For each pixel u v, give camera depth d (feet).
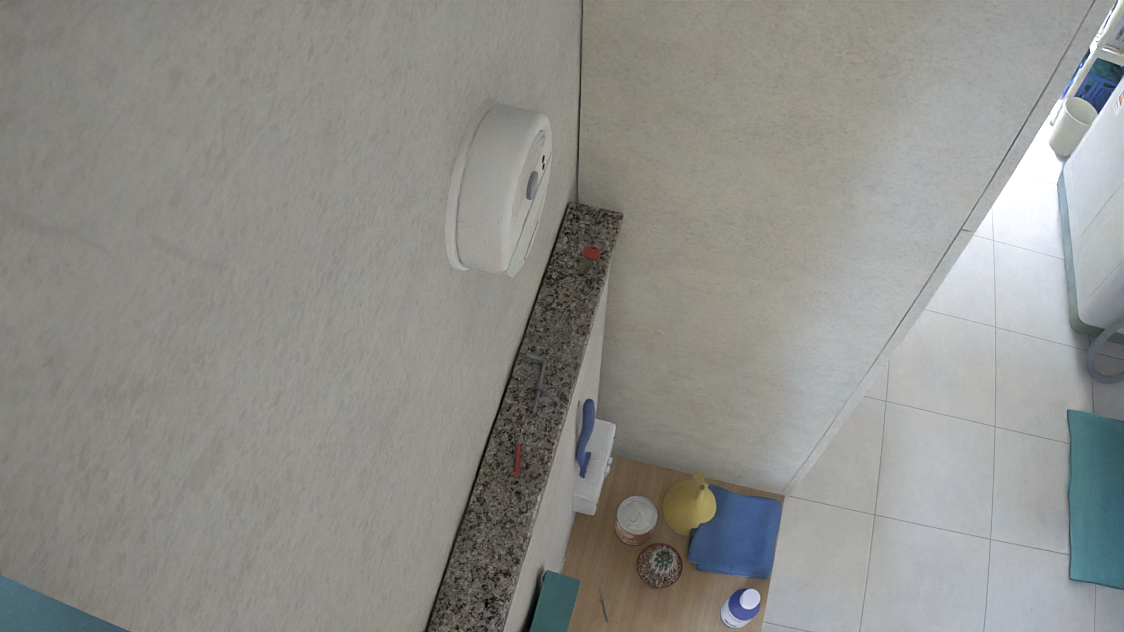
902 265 3.250
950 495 8.144
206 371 0.931
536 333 2.954
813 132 2.791
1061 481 8.204
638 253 3.667
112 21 0.632
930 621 7.478
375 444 1.615
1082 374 8.879
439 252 1.751
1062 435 8.483
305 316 1.172
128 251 0.738
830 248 3.288
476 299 2.168
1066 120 10.196
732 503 5.119
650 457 5.595
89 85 0.627
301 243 1.106
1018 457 8.355
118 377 0.762
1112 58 9.660
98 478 0.756
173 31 0.719
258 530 1.157
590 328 2.974
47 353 0.650
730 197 3.196
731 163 3.035
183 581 0.961
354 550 1.619
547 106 2.471
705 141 2.975
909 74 2.462
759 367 4.225
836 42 2.445
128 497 0.815
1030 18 2.146
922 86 2.485
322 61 1.033
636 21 2.593
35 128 0.577
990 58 2.311
